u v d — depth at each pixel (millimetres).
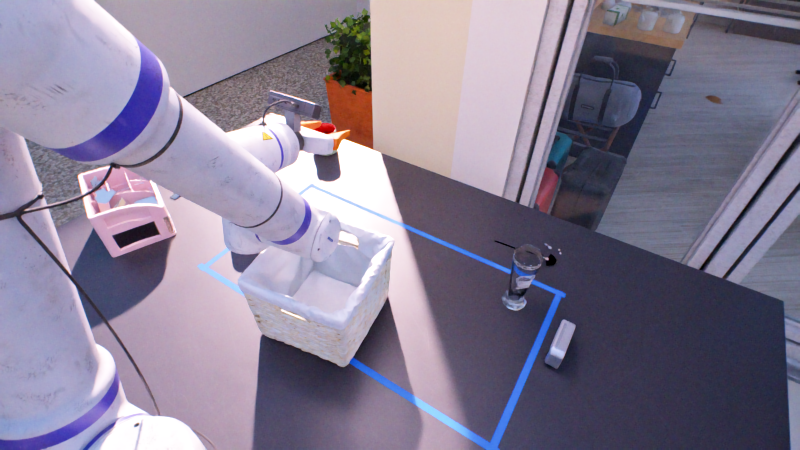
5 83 284
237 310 1077
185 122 439
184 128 438
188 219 1335
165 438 572
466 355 991
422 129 1641
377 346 1005
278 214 647
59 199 2698
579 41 1220
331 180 1499
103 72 331
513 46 1274
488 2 1241
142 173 447
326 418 878
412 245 1261
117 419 613
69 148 360
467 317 1071
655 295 1131
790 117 1039
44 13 282
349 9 5194
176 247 1242
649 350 1006
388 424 870
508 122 1424
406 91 1582
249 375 946
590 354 996
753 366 977
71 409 545
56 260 461
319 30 4901
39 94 304
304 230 735
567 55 1234
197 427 860
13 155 418
